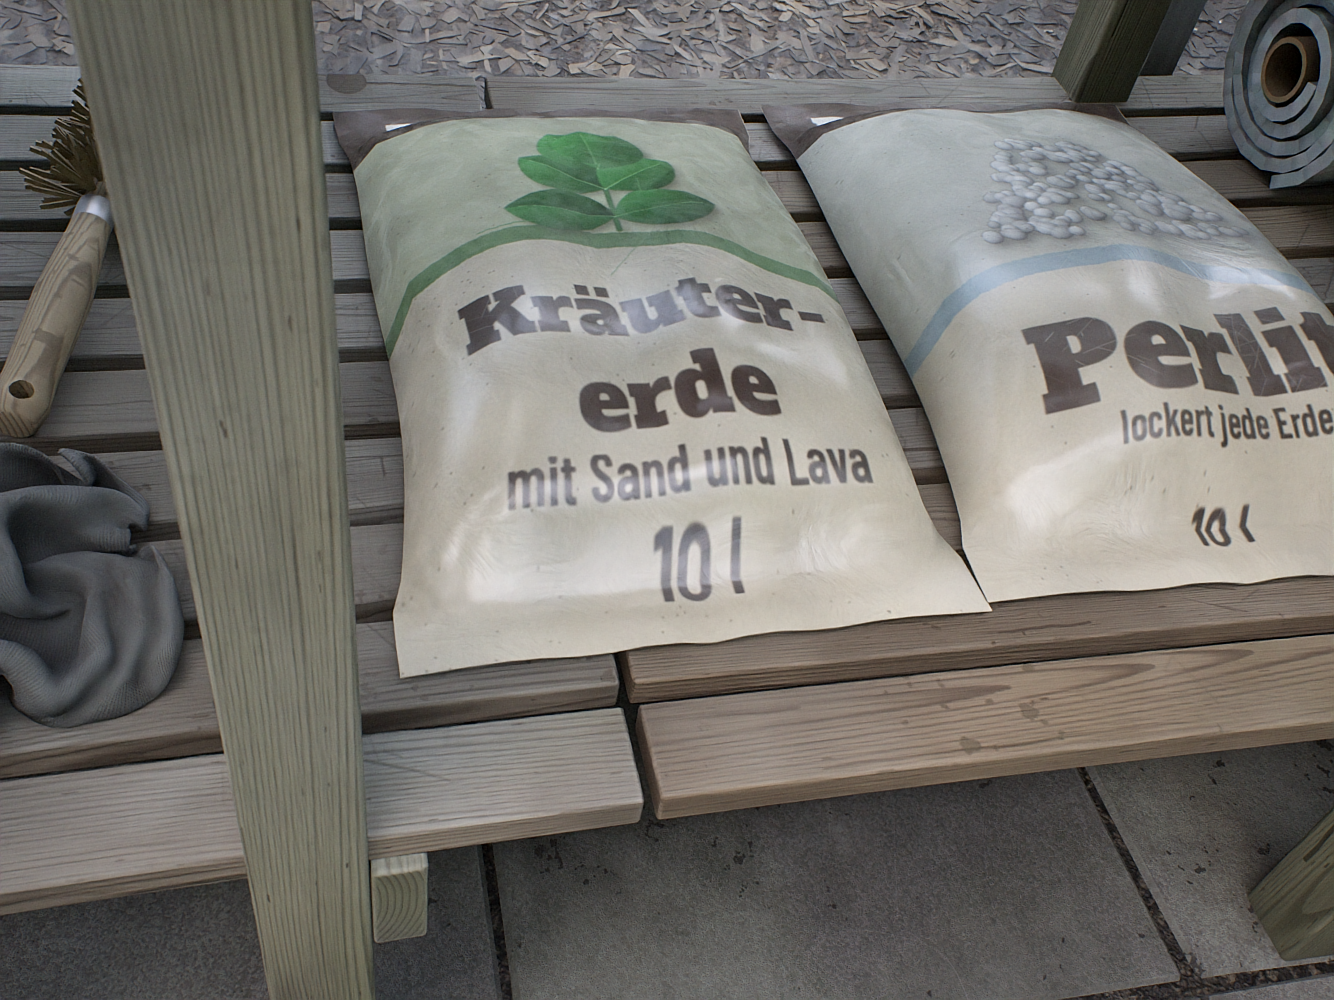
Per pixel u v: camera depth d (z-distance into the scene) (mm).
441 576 569
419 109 842
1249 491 666
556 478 575
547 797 525
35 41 1364
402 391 649
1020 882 842
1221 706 602
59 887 479
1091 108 956
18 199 741
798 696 574
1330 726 609
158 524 599
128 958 741
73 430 628
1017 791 889
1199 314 688
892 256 751
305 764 446
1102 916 834
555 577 582
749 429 598
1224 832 889
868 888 825
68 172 674
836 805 863
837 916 809
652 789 546
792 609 597
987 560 634
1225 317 694
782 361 625
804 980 779
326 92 859
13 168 770
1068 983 800
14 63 1335
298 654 402
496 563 572
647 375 608
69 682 508
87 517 563
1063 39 1676
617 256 661
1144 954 820
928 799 875
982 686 592
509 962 766
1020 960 806
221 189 281
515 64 1472
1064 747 575
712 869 819
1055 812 882
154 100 264
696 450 590
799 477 602
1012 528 642
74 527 560
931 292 715
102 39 253
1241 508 669
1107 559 645
